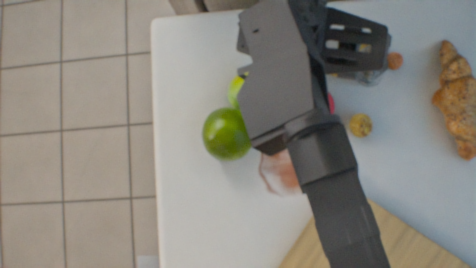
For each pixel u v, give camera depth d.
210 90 0.933
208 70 0.937
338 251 0.457
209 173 0.914
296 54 0.500
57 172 1.834
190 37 0.948
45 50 1.897
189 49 0.946
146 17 1.877
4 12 1.934
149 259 0.920
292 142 0.488
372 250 0.453
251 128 0.504
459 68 0.860
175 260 0.900
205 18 0.950
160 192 0.918
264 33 0.518
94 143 1.835
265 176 0.905
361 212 0.463
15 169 1.849
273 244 0.889
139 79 1.850
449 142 0.885
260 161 0.909
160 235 0.910
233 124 0.847
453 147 0.883
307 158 0.481
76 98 1.862
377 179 0.888
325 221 0.465
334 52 0.624
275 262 0.885
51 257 1.797
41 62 1.892
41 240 1.808
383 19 0.922
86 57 1.878
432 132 0.889
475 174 0.874
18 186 1.840
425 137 0.889
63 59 1.886
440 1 0.917
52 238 1.805
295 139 0.488
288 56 0.502
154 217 1.783
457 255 0.859
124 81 1.854
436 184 0.878
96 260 1.782
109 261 1.777
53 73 1.882
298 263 0.865
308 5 0.562
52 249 1.800
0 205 1.837
